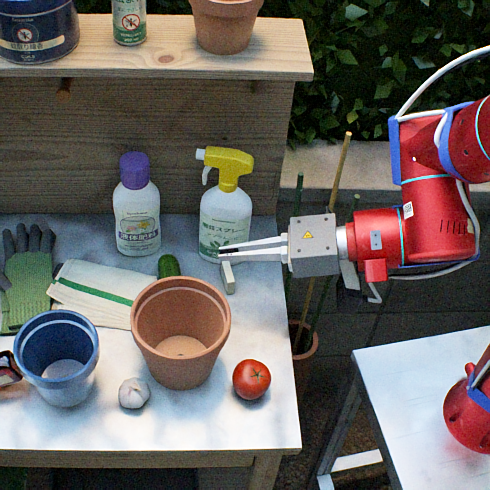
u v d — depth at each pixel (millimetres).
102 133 1221
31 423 1069
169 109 1190
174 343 1181
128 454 1066
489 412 1139
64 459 1130
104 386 1124
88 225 1353
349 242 1096
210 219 1226
